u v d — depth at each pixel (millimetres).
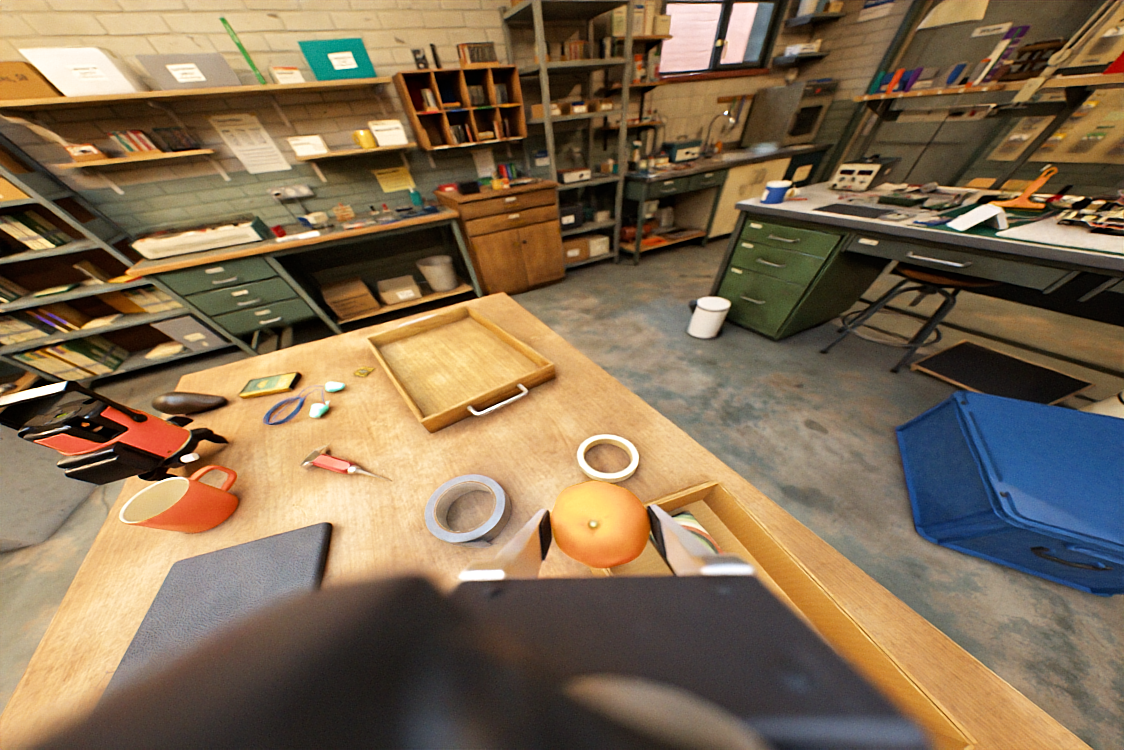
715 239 3245
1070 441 933
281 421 645
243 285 1744
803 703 50
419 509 485
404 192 2220
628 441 526
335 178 2008
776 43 2575
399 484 522
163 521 433
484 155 2263
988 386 1409
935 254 1114
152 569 448
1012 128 2116
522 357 758
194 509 456
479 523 460
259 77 1466
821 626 329
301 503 510
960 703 292
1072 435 948
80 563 1176
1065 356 1396
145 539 484
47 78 1303
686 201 3082
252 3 1447
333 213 2133
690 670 59
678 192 2542
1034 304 1398
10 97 1248
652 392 1627
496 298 1039
